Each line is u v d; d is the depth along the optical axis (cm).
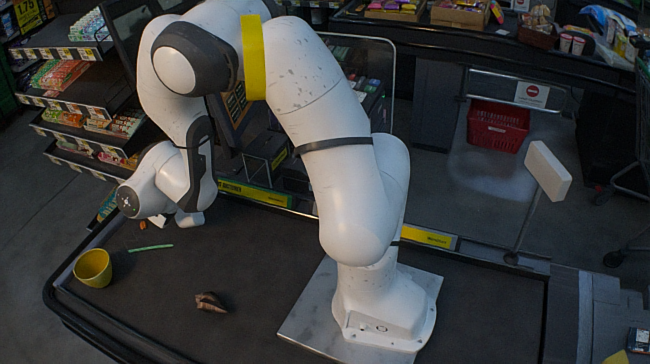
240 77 50.8
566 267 87.1
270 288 91.0
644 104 156.9
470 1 210.7
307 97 48.6
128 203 77.6
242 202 113.3
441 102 236.6
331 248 53.9
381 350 75.4
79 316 84.4
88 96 122.4
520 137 244.0
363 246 51.8
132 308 88.2
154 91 59.5
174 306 88.4
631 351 65.2
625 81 169.0
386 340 76.0
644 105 157.2
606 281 81.7
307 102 48.9
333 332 79.4
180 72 45.9
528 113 255.9
